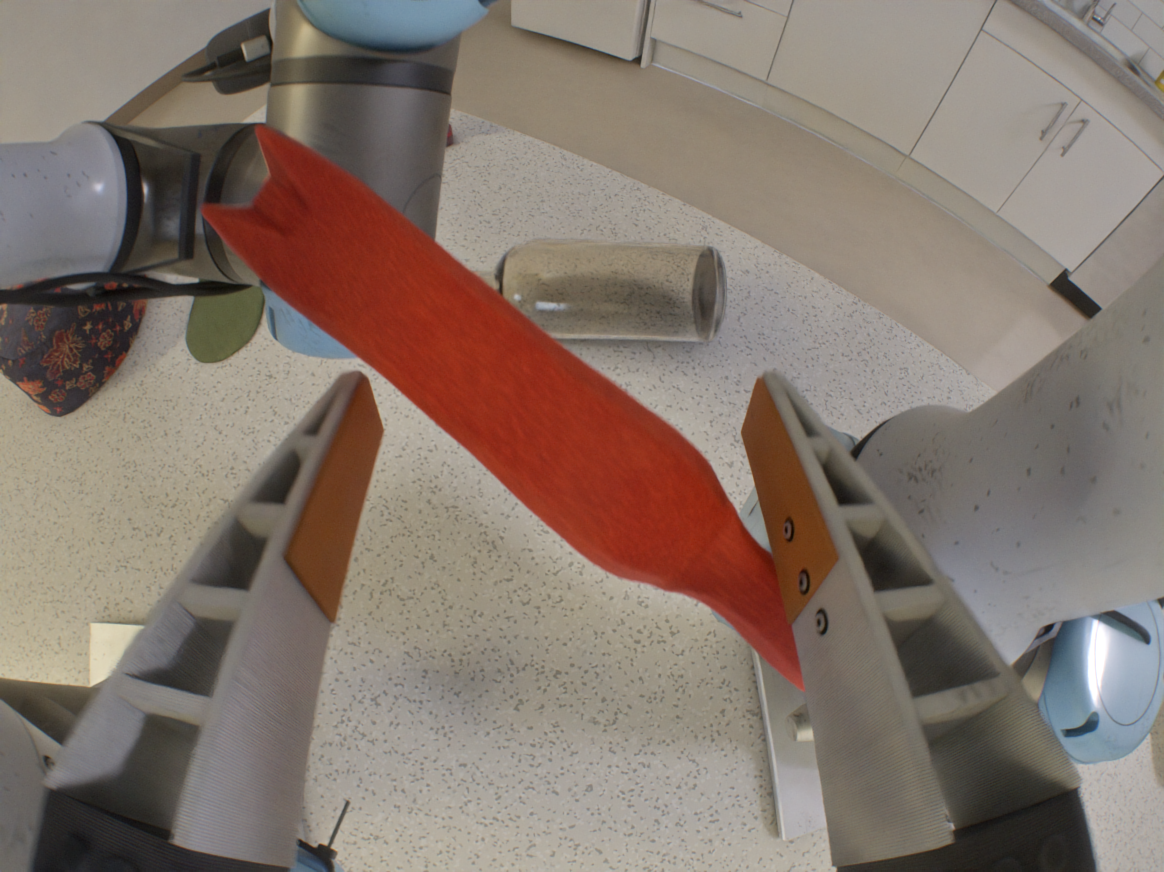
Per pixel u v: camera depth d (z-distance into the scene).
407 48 0.124
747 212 1.550
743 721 0.317
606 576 0.353
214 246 0.151
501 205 0.487
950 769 0.054
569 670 0.326
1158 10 0.757
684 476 0.077
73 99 1.389
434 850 0.270
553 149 0.528
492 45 1.924
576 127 1.675
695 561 0.082
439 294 0.082
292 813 0.053
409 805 0.282
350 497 0.082
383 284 0.081
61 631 0.292
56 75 1.242
